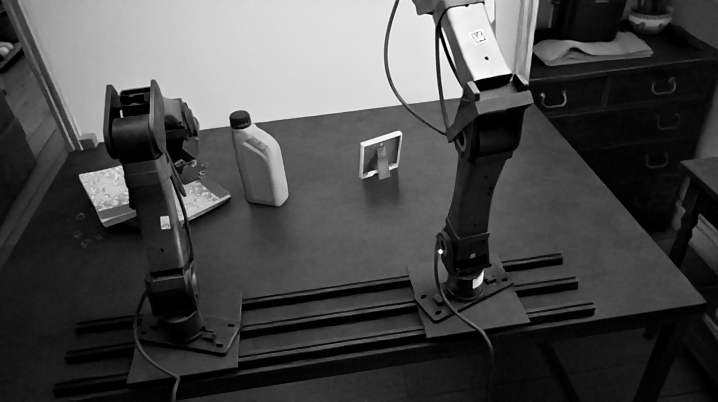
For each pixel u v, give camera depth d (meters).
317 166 1.506
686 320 1.070
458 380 1.979
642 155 2.269
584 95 2.067
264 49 1.605
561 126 2.134
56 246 1.302
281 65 1.640
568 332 1.027
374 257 1.194
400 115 1.711
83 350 1.017
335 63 1.659
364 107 1.757
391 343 0.996
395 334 0.999
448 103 1.754
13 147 3.148
